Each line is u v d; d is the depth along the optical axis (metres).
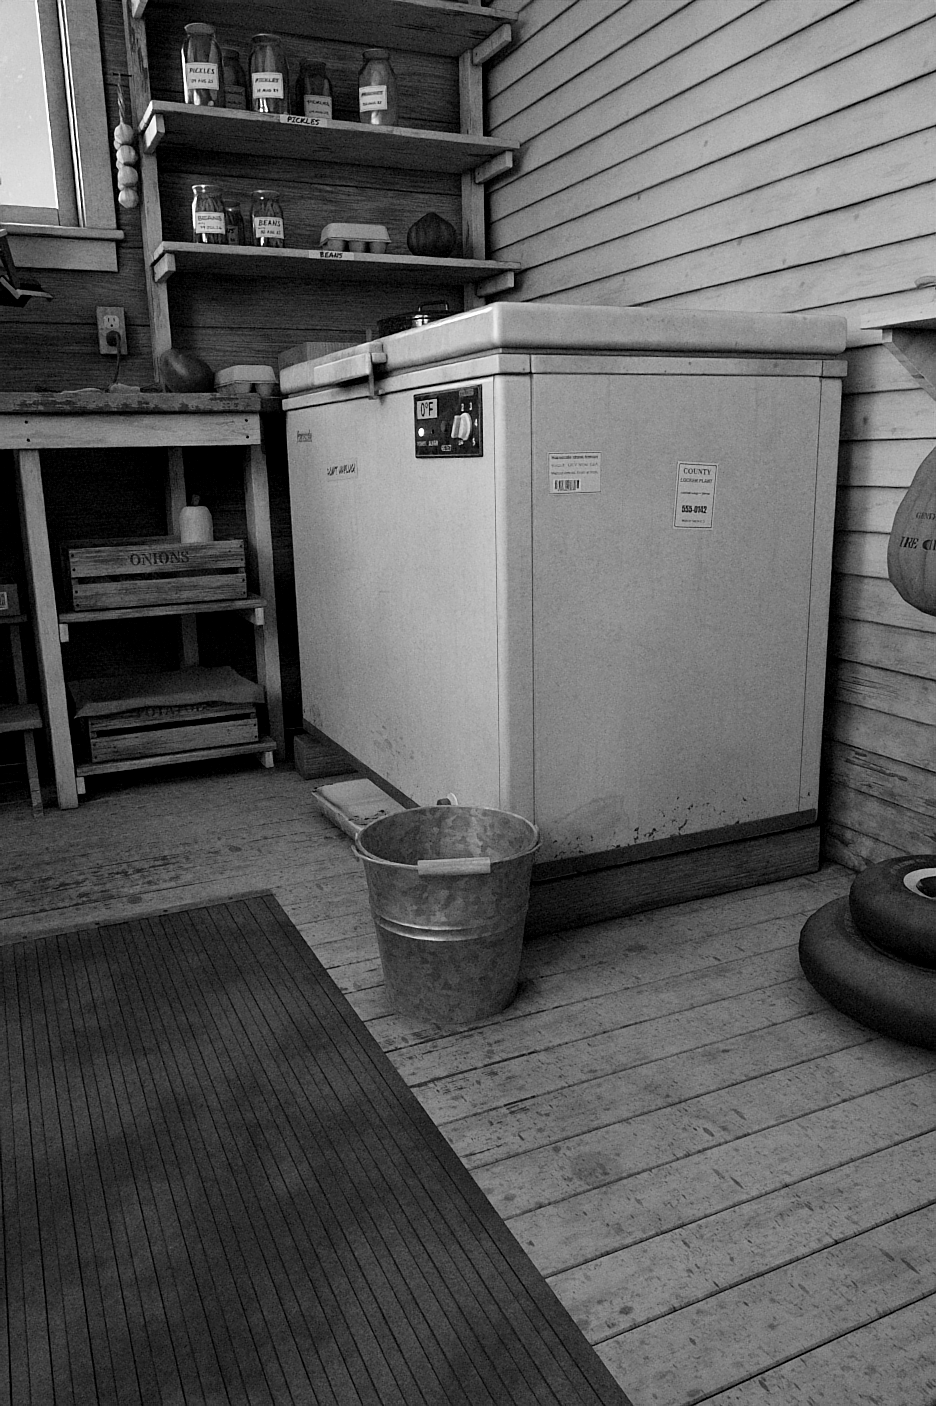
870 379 1.724
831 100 1.729
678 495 1.582
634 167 2.241
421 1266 0.987
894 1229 1.023
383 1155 1.142
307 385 2.196
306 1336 0.912
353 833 2.071
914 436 1.654
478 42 2.656
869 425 1.736
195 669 2.666
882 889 1.400
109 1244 1.022
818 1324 0.914
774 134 1.853
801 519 1.689
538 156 2.585
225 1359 0.890
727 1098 1.235
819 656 1.763
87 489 2.618
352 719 2.194
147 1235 1.034
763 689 1.726
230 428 2.282
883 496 1.732
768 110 1.865
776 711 1.748
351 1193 1.087
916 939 1.329
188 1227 1.044
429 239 2.583
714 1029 1.382
